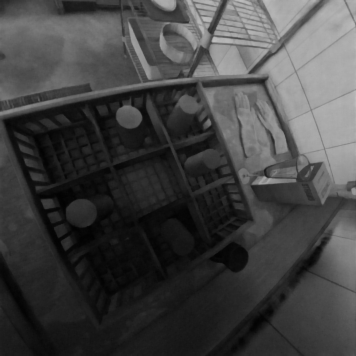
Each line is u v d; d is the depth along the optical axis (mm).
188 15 831
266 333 249
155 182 379
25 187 210
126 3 1228
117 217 349
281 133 598
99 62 1147
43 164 281
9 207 266
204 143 458
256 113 573
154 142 387
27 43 943
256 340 245
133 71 1256
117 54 1211
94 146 342
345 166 489
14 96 899
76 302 296
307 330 224
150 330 333
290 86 552
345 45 360
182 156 429
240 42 651
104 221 337
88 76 1106
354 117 414
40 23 983
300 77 506
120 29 1239
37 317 264
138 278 338
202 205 439
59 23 1038
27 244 273
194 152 429
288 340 223
